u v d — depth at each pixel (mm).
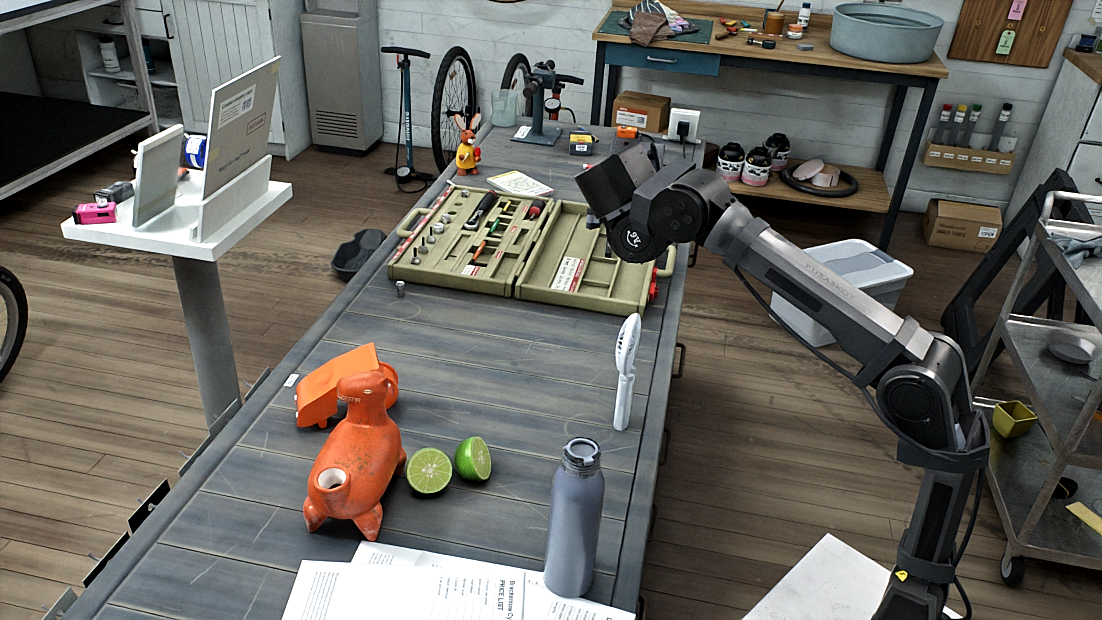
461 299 1684
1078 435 1967
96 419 2631
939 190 4291
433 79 4554
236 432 1307
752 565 2275
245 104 1340
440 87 3938
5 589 2075
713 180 826
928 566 833
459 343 1550
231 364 1671
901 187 3739
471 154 2209
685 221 811
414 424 1347
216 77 4304
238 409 1400
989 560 2338
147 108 4322
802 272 783
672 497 2479
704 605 2152
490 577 1093
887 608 863
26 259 3448
